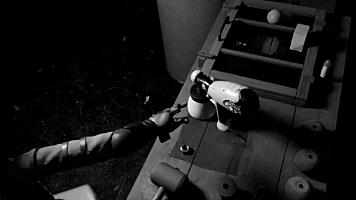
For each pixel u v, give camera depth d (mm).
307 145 1189
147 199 1122
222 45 1459
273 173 1137
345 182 1878
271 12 1501
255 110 1028
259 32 1562
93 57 2722
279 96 1288
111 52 2741
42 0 3280
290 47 1426
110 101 2428
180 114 1320
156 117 969
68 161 876
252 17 1581
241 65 1448
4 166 903
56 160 877
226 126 1243
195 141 1238
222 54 1453
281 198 1084
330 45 1471
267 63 1397
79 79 2586
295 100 1271
